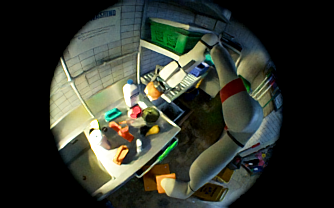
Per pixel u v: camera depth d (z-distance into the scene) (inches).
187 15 29.00
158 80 19.87
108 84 28.23
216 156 9.25
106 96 29.59
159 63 40.96
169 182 15.47
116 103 34.37
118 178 20.29
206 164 9.41
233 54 63.97
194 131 70.98
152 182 45.71
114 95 32.36
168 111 75.11
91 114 27.66
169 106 78.23
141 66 33.58
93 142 17.90
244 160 53.26
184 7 23.73
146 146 27.61
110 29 16.41
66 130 21.33
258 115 5.86
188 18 30.78
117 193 37.42
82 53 15.31
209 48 12.65
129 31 20.78
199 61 14.71
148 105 36.60
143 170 49.20
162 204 38.17
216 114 84.79
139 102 34.75
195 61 14.59
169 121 34.16
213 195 31.11
